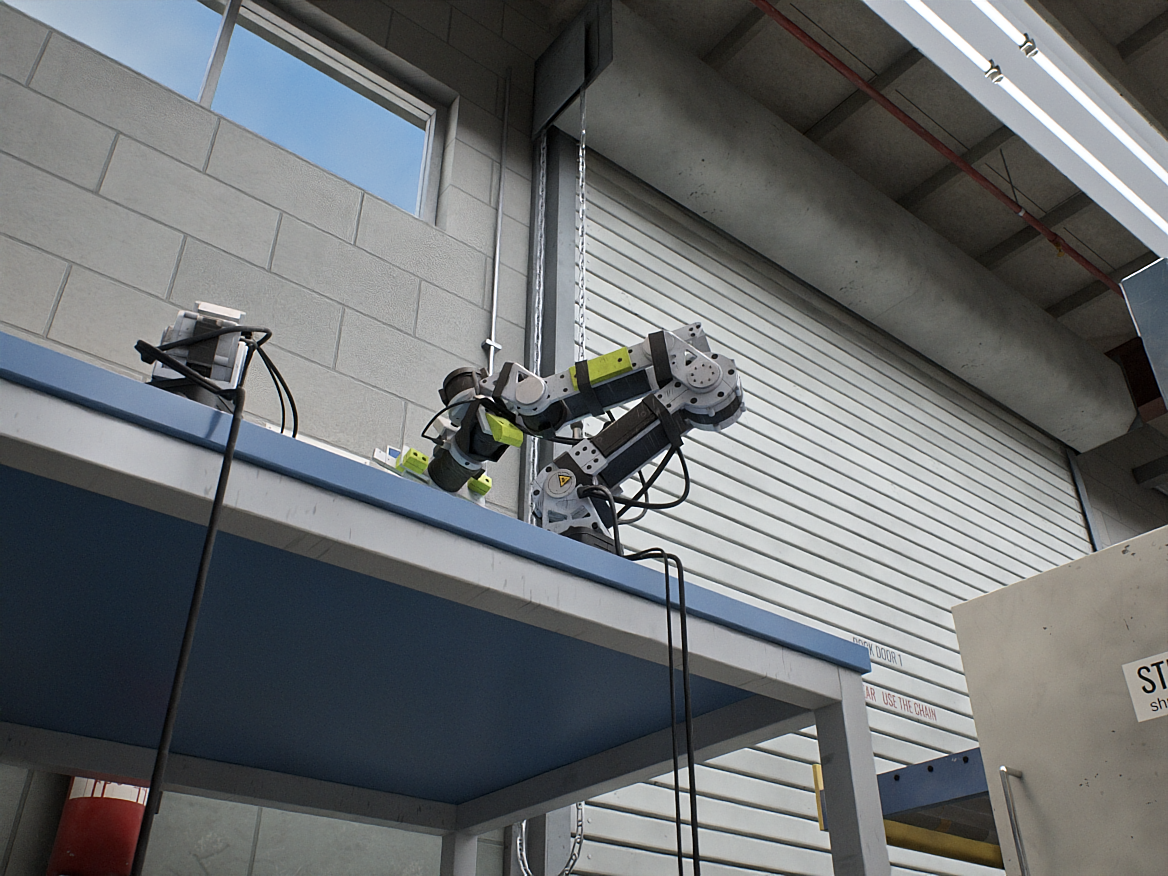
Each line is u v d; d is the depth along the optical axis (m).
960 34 3.078
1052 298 5.314
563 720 1.516
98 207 2.310
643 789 2.478
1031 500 4.569
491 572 1.040
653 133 3.434
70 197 2.277
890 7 2.974
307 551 0.961
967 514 4.133
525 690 1.410
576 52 3.338
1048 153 3.412
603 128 3.416
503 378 1.429
